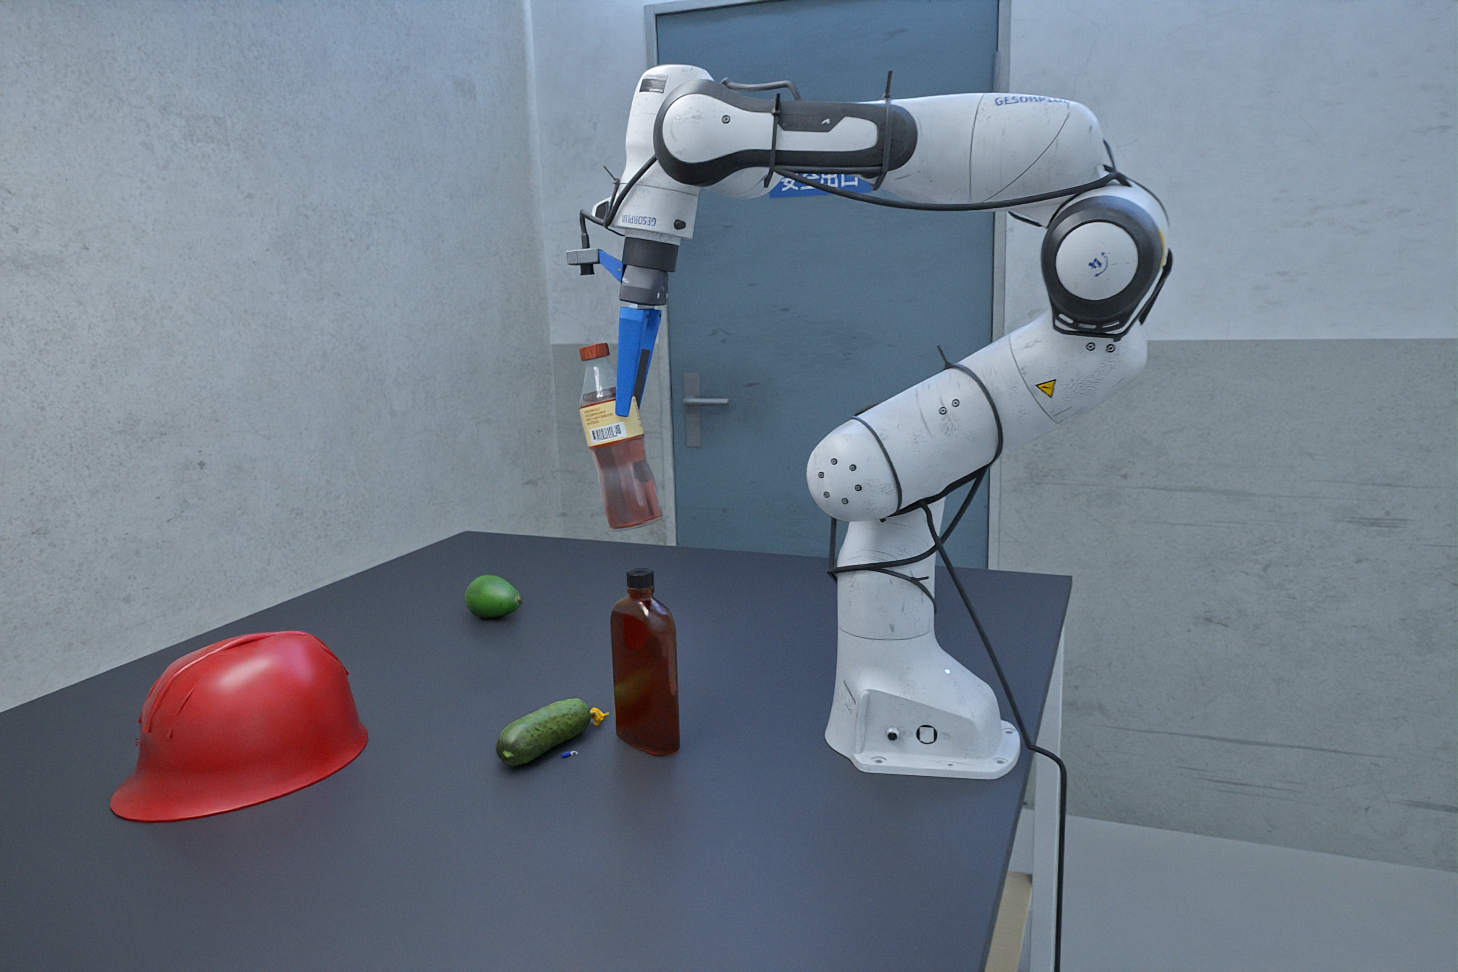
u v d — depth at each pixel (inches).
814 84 98.38
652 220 43.80
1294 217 86.35
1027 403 40.15
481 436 101.83
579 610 68.21
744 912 35.26
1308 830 95.20
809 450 105.51
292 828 41.66
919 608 45.22
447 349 96.12
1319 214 85.68
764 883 36.91
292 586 79.11
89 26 61.91
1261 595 92.81
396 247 88.81
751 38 99.66
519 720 46.77
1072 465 96.47
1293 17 83.73
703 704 52.57
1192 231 89.24
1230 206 87.86
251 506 75.03
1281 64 84.63
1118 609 97.47
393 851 39.73
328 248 81.23
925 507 44.76
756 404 106.60
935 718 44.81
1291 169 85.78
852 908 35.30
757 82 100.26
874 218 98.77
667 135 39.38
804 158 38.41
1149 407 93.15
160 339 67.36
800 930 34.20
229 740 43.40
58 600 61.54
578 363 112.85
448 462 96.97
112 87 63.46
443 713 52.42
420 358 92.46
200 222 69.90
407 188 89.85
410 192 90.25
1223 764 96.76
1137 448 94.17
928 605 45.67
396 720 51.74
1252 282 88.36
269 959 33.53
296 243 78.07
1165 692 97.39
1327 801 94.14
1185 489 93.38
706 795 43.31
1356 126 83.62
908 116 37.63
